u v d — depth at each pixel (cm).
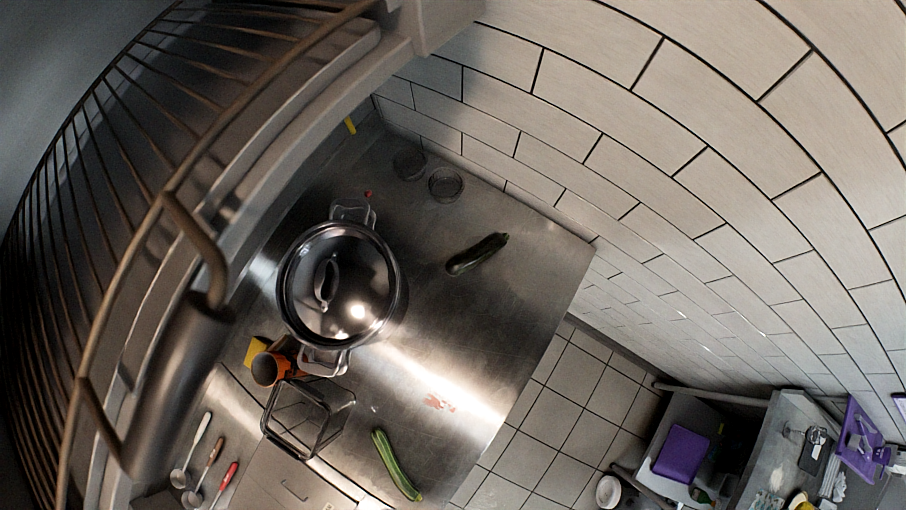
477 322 70.4
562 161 56.5
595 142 47.0
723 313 62.6
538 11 30.4
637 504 114.3
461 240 75.7
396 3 14.4
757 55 17.9
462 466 60.9
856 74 10.2
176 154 14.3
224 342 8.2
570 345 156.7
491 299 71.9
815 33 11.2
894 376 23.4
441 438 62.7
